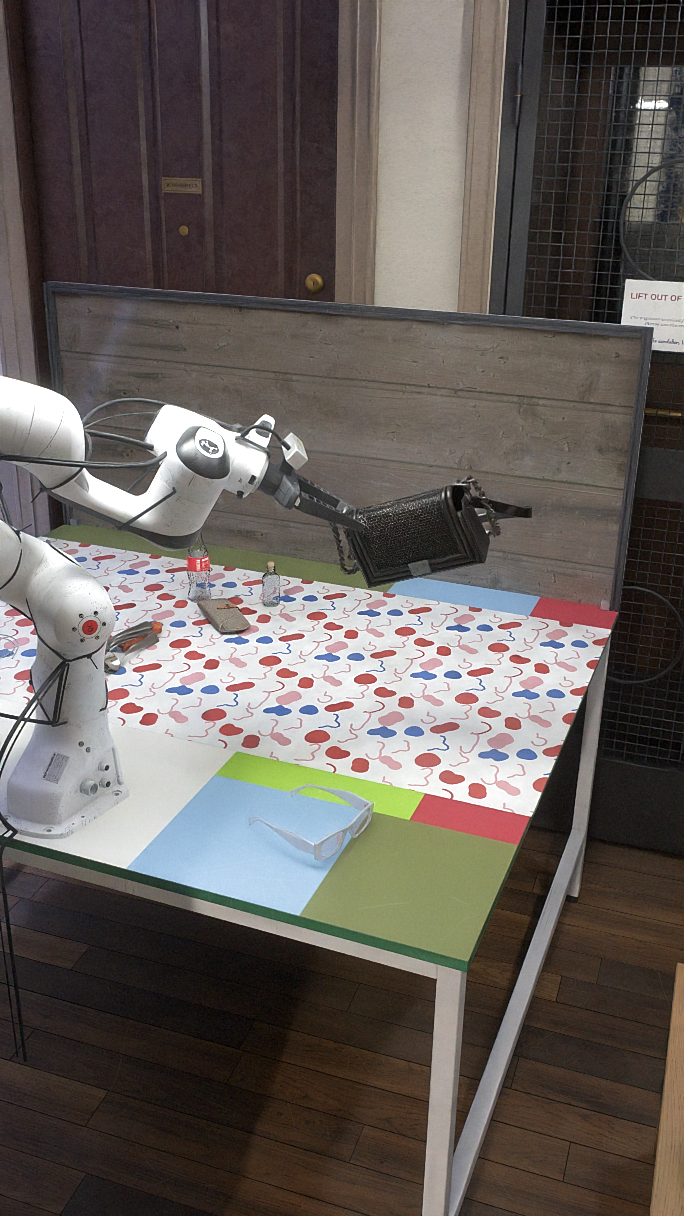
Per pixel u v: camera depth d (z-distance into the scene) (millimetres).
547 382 2432
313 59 2622
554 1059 2371
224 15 2653
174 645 2346
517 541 2591
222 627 2425
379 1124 2211
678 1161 1607
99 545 2884
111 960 2626
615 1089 2300
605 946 2699
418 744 1991
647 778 2967
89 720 1762
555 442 2474
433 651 2339
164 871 1646
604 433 2427
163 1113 2226
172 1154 2141
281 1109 2240
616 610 2543
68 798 1735
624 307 2545
